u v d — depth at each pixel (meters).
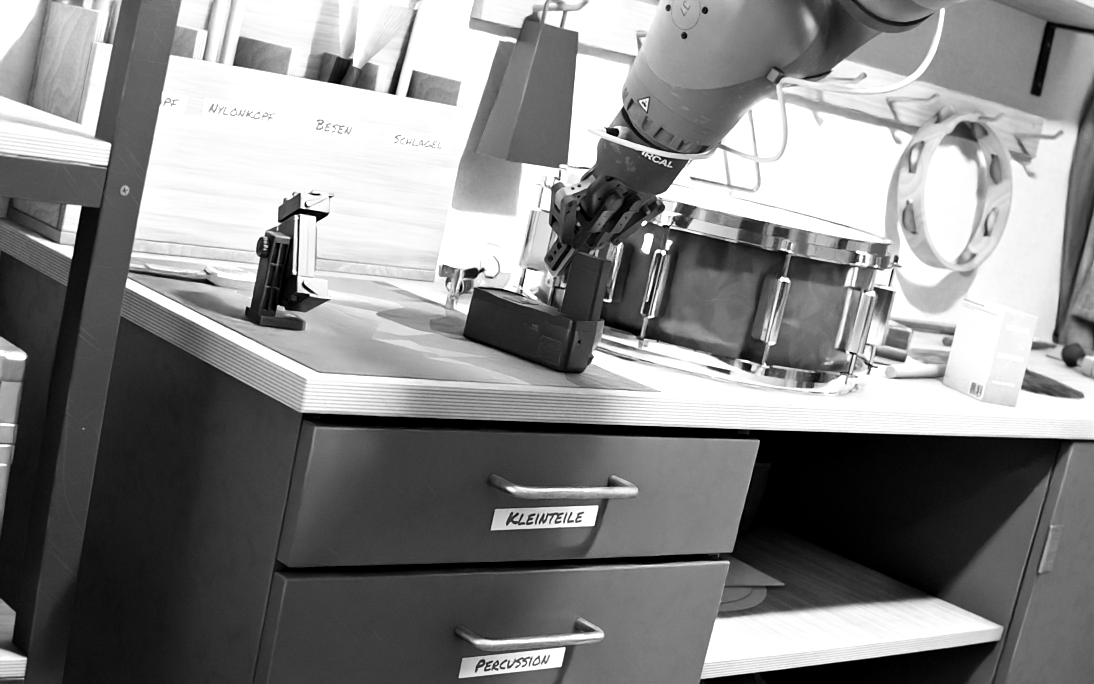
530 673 1.546
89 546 1.579
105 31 1.768
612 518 1.564
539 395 1.457
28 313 1.703
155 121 1.308
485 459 1.445
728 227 1.694
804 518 2.366
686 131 1.461
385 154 1.891
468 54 2.104
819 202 2.601
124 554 1.529
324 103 1.822
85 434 1.337
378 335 1.545
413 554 1.420
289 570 1.363
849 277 1.768
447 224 2.151
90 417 1.336
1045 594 2.118
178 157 1.724
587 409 1.498
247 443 1.388
